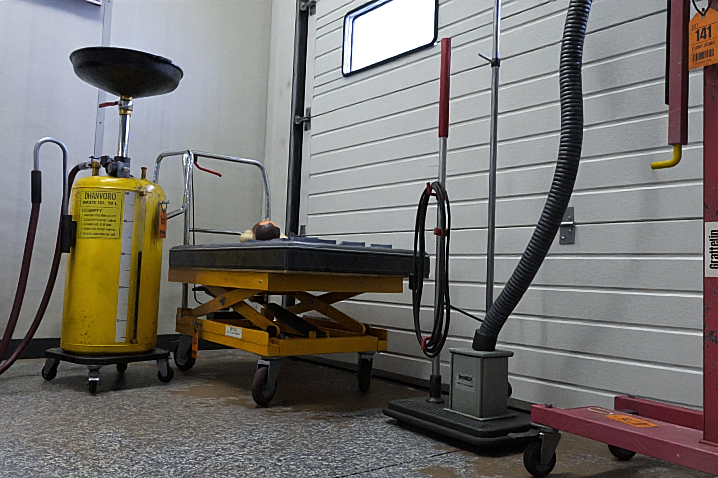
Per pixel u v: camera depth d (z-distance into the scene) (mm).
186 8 3245
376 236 2633
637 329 1735
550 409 1346
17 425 1605
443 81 1877
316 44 3100
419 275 1862
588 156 1892
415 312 1856
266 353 1933
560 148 1498
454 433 1552
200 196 3267
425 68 2477
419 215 1872
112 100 2987
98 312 2119
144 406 1882
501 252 2119
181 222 3195
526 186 2059
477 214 2213
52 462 1317
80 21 2902
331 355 2814
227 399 2032
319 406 1980
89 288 2124
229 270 2104
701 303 1609
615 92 1839
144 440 1512
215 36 3349
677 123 1159
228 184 3374
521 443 1624
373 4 2796
